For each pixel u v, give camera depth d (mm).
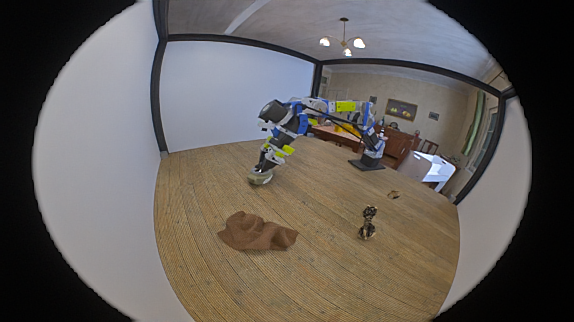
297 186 453
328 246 238
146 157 330
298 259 206
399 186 485
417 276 95
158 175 405
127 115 192
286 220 311
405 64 336
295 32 1289
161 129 484
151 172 349
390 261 170
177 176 422
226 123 715
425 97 1826
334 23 805
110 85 81
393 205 367
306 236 266
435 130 1949
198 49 355
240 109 712
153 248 144
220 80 542
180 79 422
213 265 167
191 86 479
